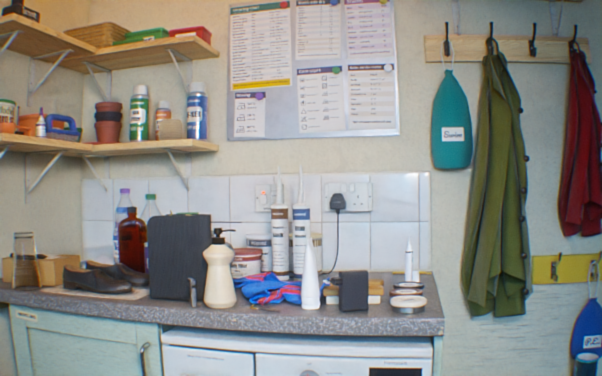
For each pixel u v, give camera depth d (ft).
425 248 5.099
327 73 5.281
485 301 4.399
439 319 3.168
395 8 5.165
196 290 3.791
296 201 5.354
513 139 4.564
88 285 3.987
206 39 5.307
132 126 5.087
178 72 5.312
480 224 4.842
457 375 5.046
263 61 5.414
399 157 5.169
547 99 4.862
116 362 3.747
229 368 3.454
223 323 3.445
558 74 4.833
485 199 4.567
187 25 5.619
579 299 4.792
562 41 4.758
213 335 3.601
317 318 3.321
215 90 5.548
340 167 5.285
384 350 3.260
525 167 4.430
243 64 5.457
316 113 5.304
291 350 3.380
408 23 5.140
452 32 5.052
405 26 5.147
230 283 3.618
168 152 5.109
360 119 5.217
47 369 3.898
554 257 4.794
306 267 3.525
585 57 4.533
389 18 5.152
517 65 4.921
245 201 5.460
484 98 4.668
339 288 3.500
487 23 4.977
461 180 5.048
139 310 3.574
